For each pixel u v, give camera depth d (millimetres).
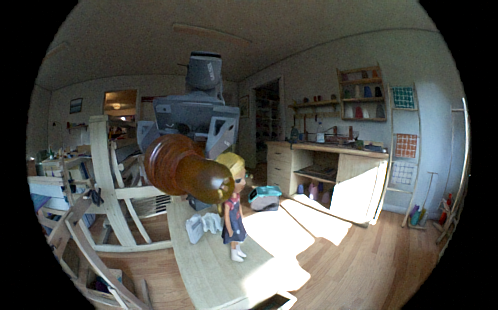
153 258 648
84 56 686
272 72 2613
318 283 492
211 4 917
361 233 835
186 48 1782
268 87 4256
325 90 1742
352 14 744
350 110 1386
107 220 748
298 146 1539
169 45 1575
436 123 411
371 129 1247
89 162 746
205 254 329
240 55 2228
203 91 216
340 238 875
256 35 1603
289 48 1907
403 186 846
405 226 575
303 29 1340
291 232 1107
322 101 1669
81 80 1193
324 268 608
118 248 537
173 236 388
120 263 434
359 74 1252
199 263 288
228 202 284
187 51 1883
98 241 452
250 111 3346
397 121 927
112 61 1333
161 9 778
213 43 1764
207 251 344
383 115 1020
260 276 253
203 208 615
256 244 389
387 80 937
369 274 369
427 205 451
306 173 1585
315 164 1986
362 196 944
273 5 963
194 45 1740
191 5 869
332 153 1737
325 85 1726
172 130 180
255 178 2740
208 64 181
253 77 3160
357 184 1000
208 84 206
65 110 1006
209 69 188
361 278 377
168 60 2044
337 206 1166
